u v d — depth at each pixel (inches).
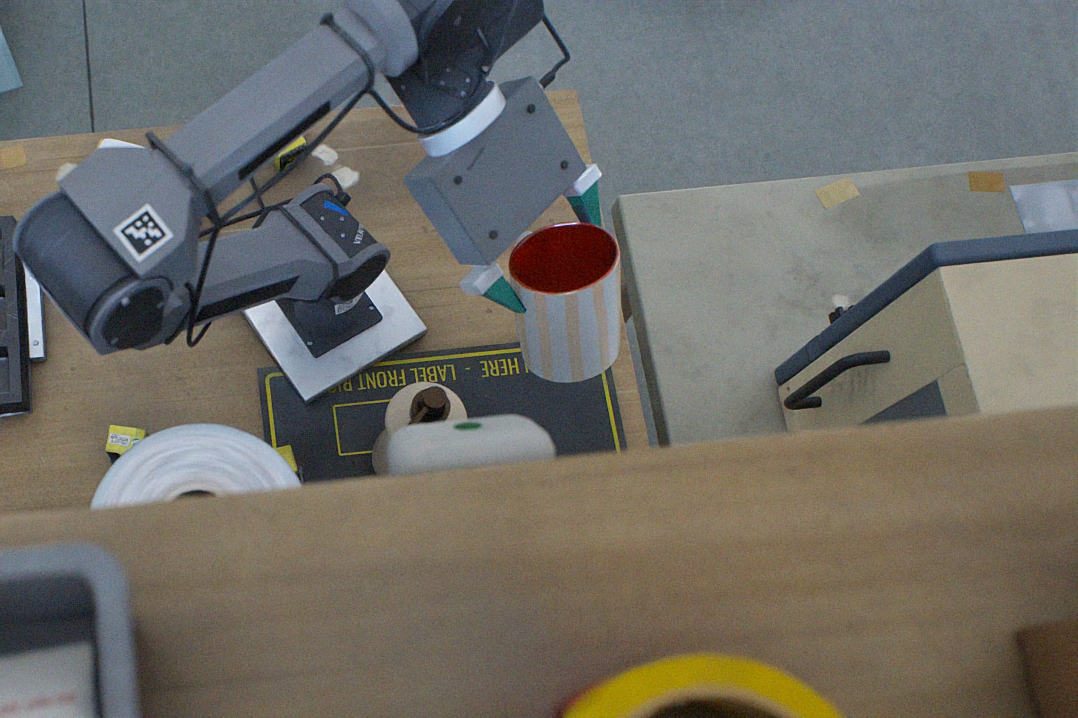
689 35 78.24
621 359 37.86
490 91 27.01
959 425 14.43
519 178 28.40
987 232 41.53
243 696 13.39
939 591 13.85
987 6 79.23
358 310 36.40
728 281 40.85
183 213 22.50
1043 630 13.19
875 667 13.59
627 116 76.44
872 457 14.30
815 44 78.19
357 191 39.41
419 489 14.10
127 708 10.94
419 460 18.96
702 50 77.93
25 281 37.81
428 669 13.51
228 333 37.90
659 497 14.12
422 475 14.16
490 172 27.98
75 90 76.36
